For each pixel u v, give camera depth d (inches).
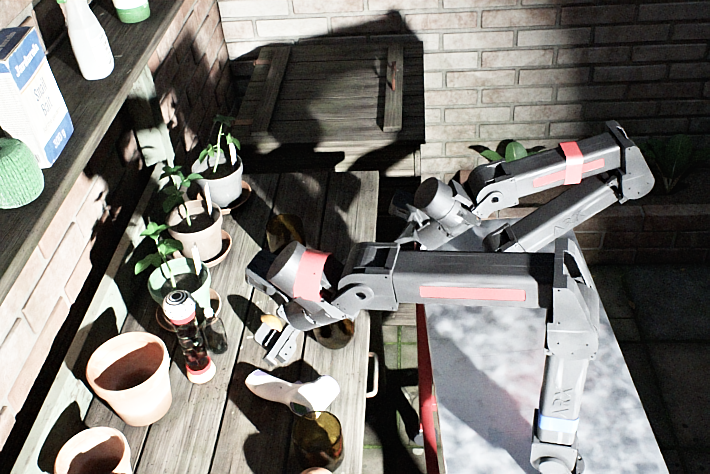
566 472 39.00
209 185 62.78
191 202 60.28
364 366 50.78
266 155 78.16
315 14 93.13
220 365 51.73
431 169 107.95
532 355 50.28
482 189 47.01
